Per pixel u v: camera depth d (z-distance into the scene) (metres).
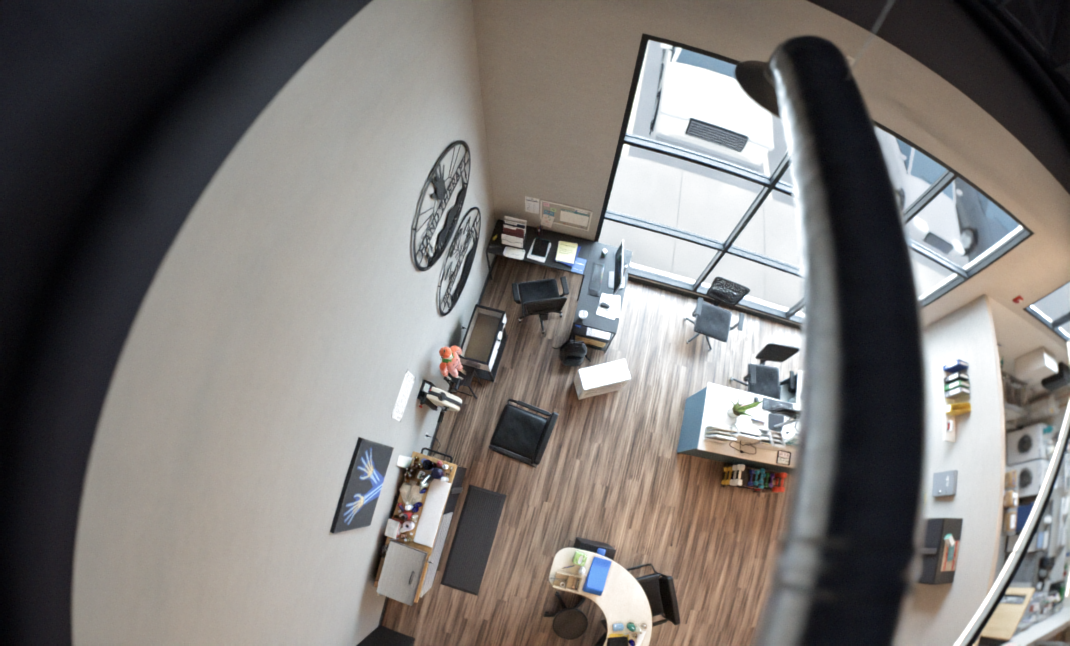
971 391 3.126
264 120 1.201
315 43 1.277
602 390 5.037
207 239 1.121
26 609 0.051
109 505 0.781
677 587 4.230
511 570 4.327
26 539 0.064
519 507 4.603
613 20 2.374
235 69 0.151
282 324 1.680
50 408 0.087
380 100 1.912
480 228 4.517
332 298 2.062
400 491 3.786
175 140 0.133
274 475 1.788
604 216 4.560
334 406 2.331
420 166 2.663
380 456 3.152
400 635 3.850
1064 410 3.480
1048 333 2.891
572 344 4.882
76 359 0.667
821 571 0.646
